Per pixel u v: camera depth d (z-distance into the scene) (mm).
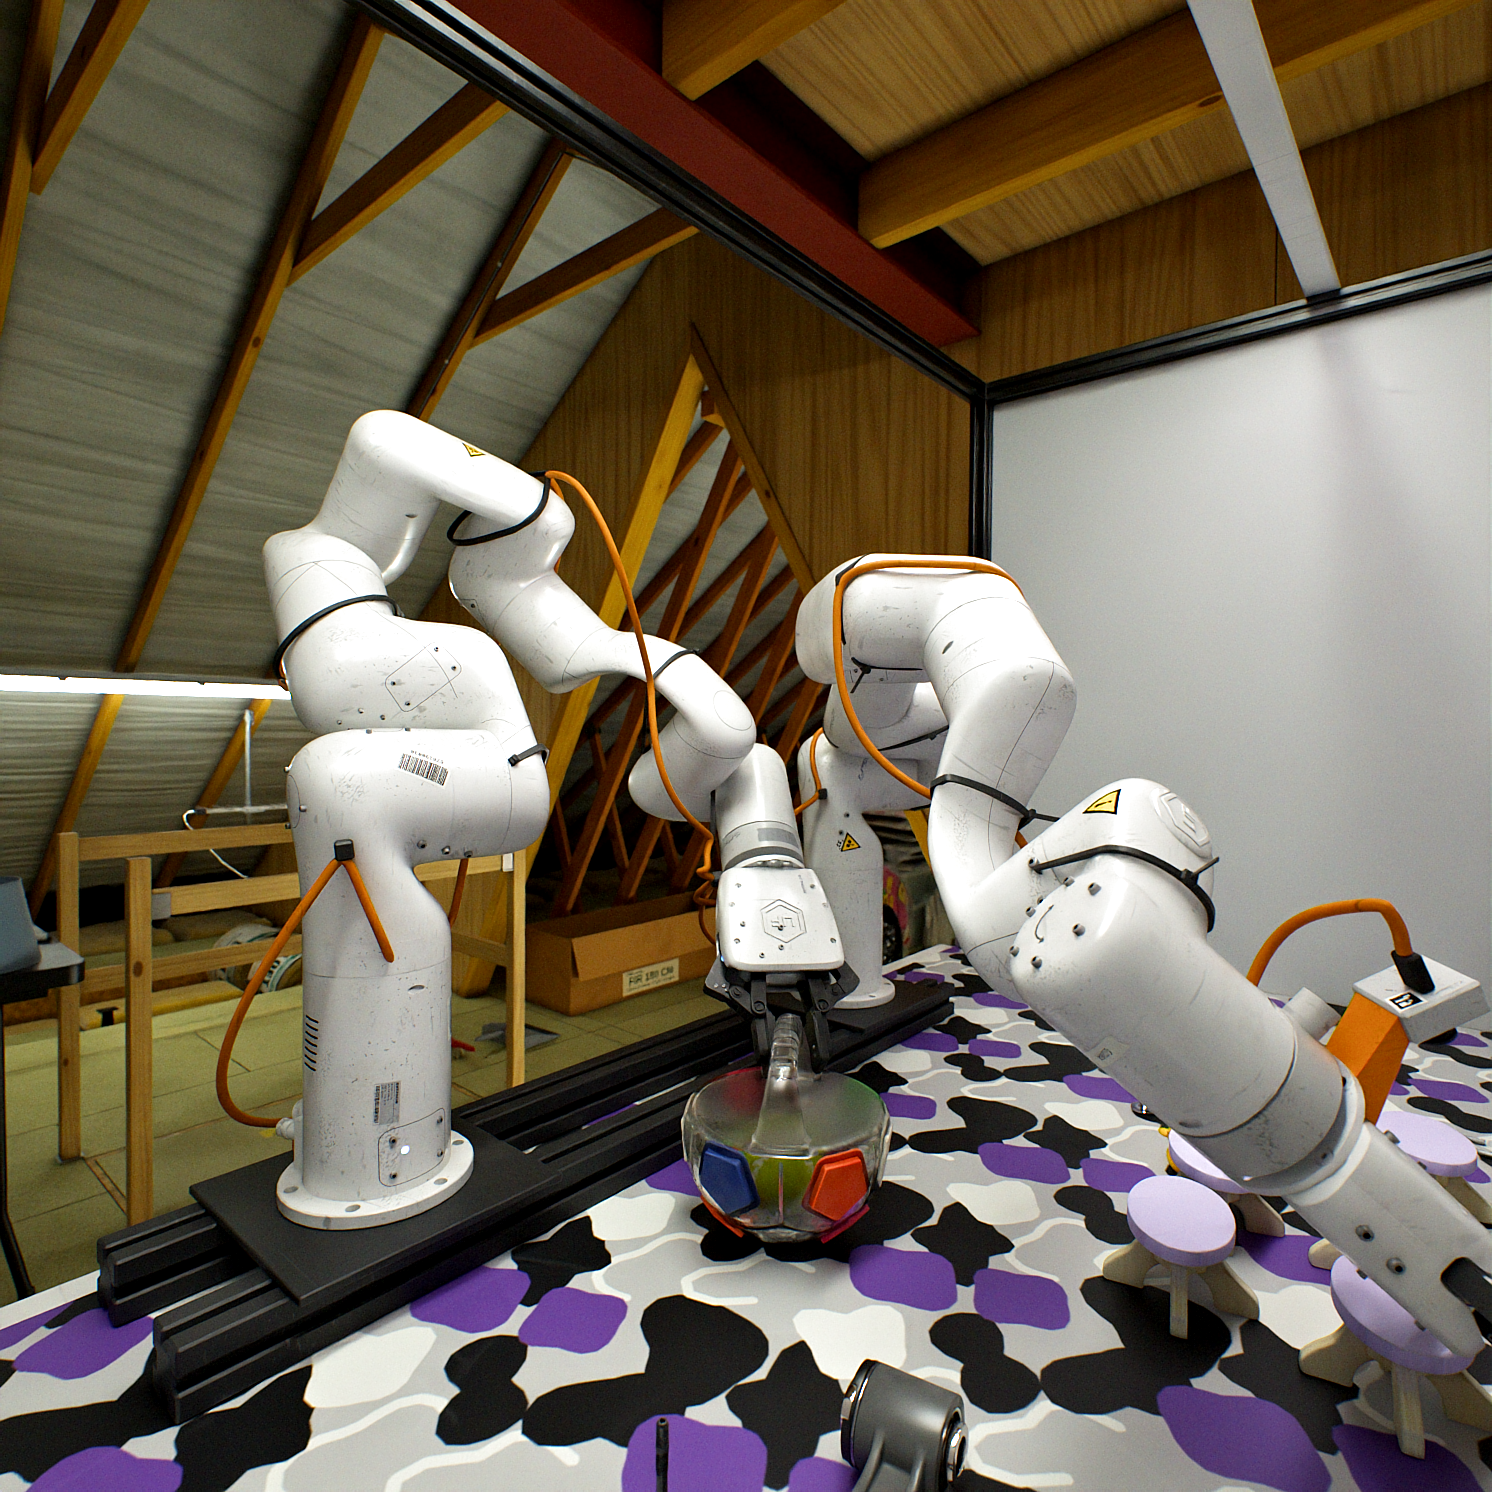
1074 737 1377
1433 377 1083
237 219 2471
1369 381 1125
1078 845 434
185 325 2652
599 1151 658
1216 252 1955
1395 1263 354
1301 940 1179
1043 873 448
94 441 2833
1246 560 1218
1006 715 543
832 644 641
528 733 645
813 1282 567
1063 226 2136
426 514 738
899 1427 403
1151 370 1297
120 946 4803
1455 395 1069
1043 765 571
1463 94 1673
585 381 3420
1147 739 1306
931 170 1807
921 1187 685
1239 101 791
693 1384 478
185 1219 565
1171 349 1251
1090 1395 472
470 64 724
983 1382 481
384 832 555
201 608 3629
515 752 625
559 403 3530
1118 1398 470
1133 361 1285
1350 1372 479
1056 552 1393
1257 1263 591
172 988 4724
